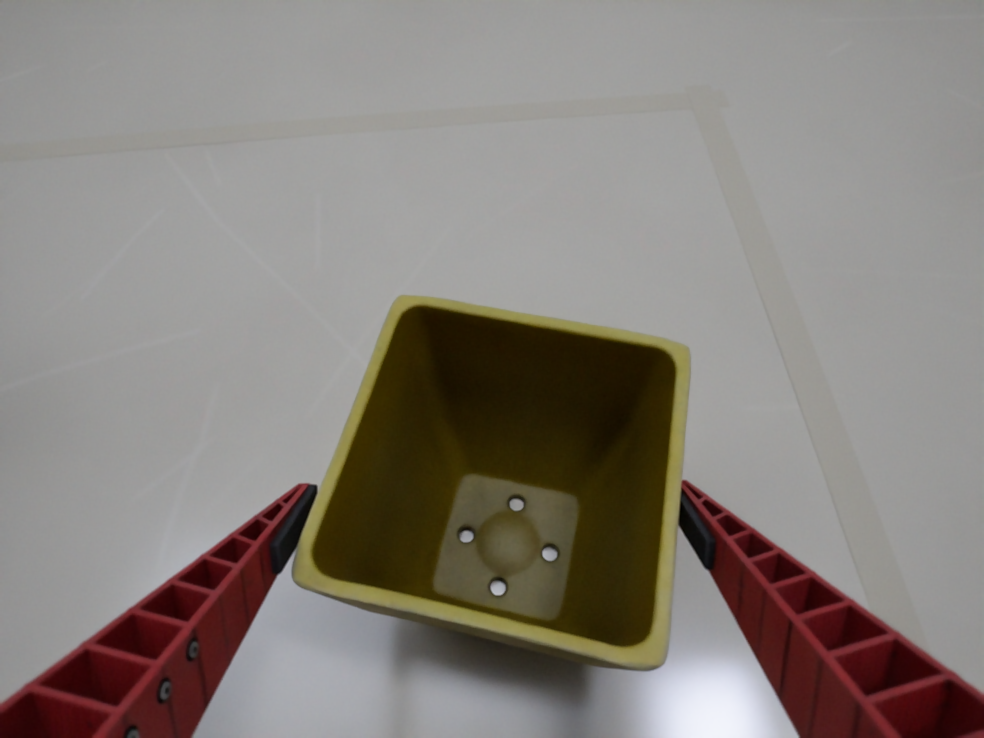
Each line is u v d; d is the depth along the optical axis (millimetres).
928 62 382
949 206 317
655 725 201
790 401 261
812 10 415
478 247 311
